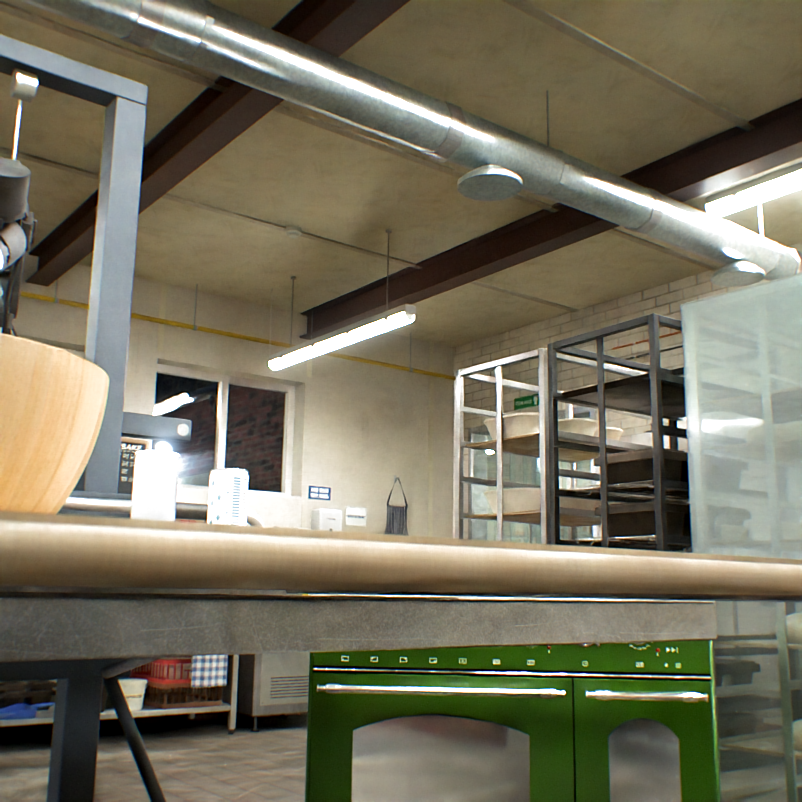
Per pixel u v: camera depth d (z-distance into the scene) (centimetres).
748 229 549.7
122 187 202.4
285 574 43.8
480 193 376.6
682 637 118.7
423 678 207.5
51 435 73.5
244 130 399.2
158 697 556.2
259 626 82.9
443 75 391.2
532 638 102.9
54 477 75.4
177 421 209.6
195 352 668.0
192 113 423.0
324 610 87.2
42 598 72.1
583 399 316.4
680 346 625.6
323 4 342.6
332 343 586.6
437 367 806.2
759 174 478.2
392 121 337.7
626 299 672.0
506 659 206.7
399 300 627.8
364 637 89.5
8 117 431.5
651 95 404.4
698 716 200.9
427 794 202.8
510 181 365.3
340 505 724.1
